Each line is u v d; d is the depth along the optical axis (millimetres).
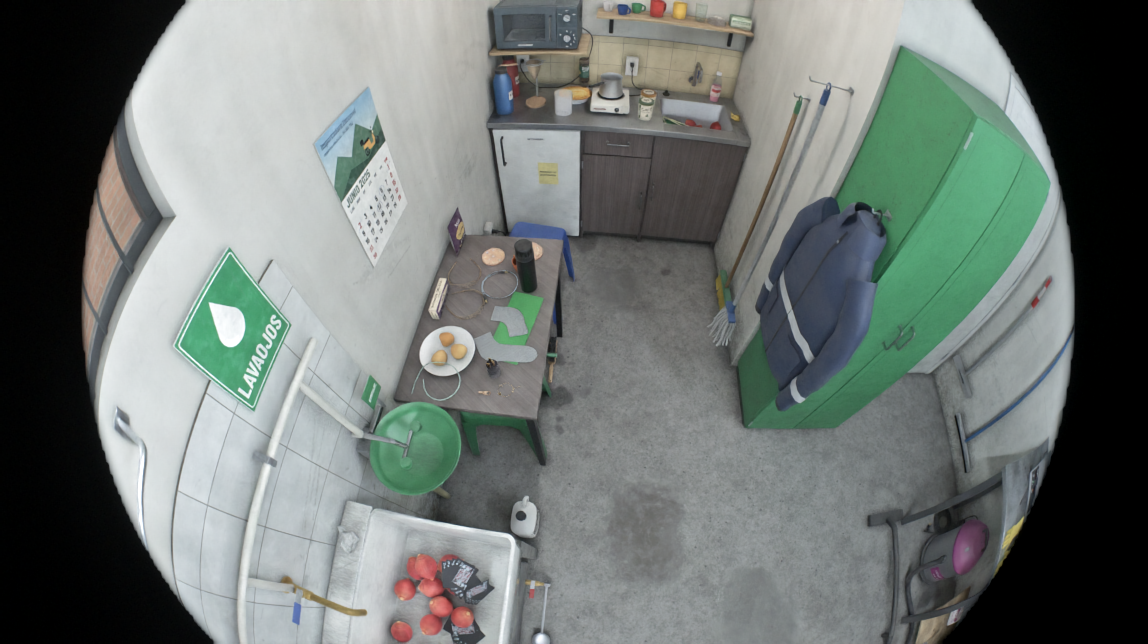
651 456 1963
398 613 1022
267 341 712
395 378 1363
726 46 2108
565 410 2111
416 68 1242
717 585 1572
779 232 1694
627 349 2330
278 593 635
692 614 1497
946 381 2020
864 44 921
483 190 2244
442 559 1095
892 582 1436
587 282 2617
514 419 1613
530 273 1531
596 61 2295
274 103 643
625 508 1811
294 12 601
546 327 1529
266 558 631
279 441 696
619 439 2018
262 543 631
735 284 2285
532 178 2447
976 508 1417
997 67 611
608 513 1797
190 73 385
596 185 2451
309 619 722
